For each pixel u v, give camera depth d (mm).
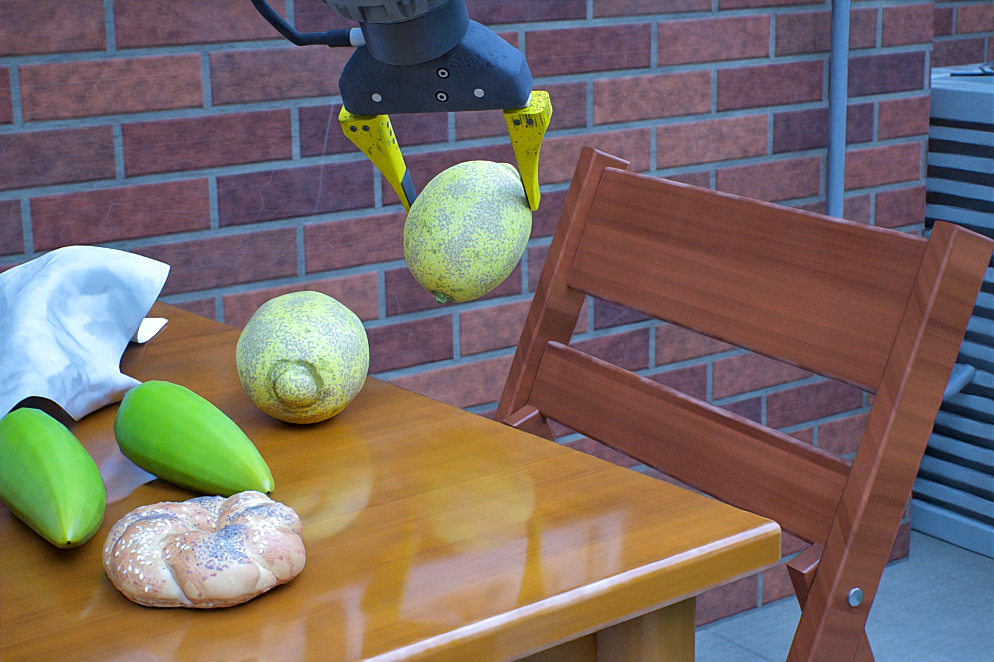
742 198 1224
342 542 777
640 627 789
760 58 2304
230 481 810
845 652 1055
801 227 1163
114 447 922
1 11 1691
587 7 2116
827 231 1140
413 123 1999
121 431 863
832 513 1073
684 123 2246
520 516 807
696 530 785
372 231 1994
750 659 2349
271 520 733
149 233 1829
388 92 988
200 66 1827
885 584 2599
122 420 864
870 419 1048
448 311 2081
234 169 1874
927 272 1038
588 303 2209
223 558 696
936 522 2772
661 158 2235
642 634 791
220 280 1890
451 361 2098
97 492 783
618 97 2172
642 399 1263
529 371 1386
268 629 685
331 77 1923
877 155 2477
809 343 1128
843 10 2309
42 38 1720
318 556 761
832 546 1048
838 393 2526
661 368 2307
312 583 731
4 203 1730
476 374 2124
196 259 1868
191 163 1842
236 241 1892
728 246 1223
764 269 1184
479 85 970
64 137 1753
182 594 700
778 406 2456
